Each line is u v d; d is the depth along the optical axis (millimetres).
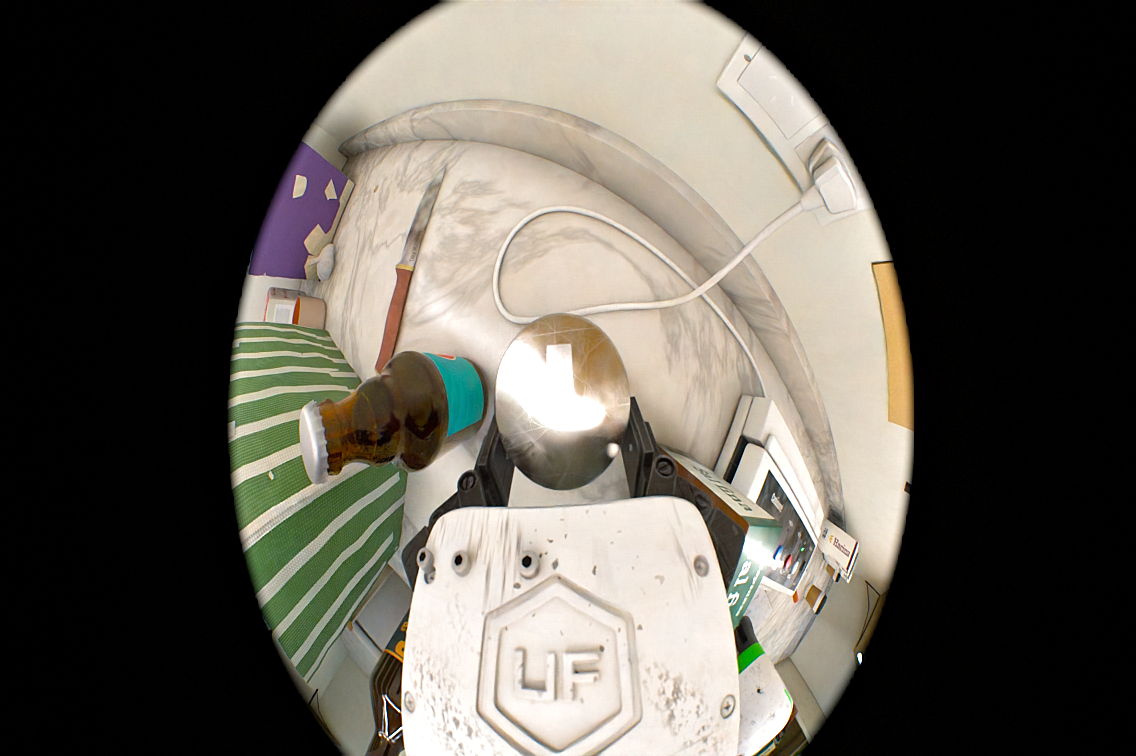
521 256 203
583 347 108
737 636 236
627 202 194
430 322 209
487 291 207
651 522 58
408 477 232
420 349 213
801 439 231
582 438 113
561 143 154
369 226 182
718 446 229
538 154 180
